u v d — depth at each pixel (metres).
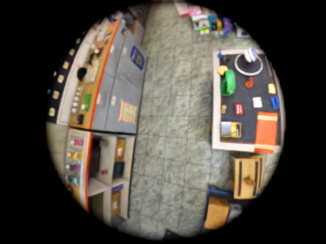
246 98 0.773
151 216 1.508
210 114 1.448
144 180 1.666
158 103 1.812
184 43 1.822
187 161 1.460
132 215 1.637
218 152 1.326
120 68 1.410
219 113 0.839
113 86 1.325
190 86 1.635
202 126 1.463
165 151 1.612
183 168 1.464
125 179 1.665
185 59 1.754
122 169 1.698
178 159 1.514
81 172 0.998
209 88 1.513
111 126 1.325
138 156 1.787
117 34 1.293
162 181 1.547
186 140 1.516
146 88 1.974
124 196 1.640
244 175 0.826
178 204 1.394
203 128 1.453
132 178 1.760
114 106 1.358
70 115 1.279
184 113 1.598
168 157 1.577
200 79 1.590
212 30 1.630
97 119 1.143
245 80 0.794
